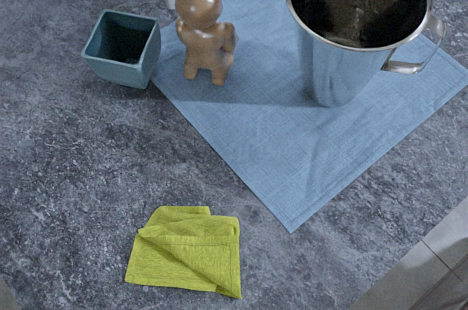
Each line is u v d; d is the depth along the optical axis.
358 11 0.654
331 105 0.688
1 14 0.786
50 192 0.646
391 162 0.663
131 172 0.659
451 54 0.745
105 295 0.586
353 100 0.707
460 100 0.707
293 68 0.733
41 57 0.746
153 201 0.640
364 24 0.662
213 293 0.586
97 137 0.683
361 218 0.628
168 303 0.581
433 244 1.462
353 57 0.536
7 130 0.689
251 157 0.666
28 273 0.598
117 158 0.668
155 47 0.675
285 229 0.622
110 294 0.587
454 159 0.665
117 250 0.611
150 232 0.611
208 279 0.587
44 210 0.635
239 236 0.618
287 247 0.611
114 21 0.687
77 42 0.759
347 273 0.596
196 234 0.606
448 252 1.451
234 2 0.793
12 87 0.722
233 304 0.580
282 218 0.627
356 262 0.602
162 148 0.675
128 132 0.687
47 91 0.718
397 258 0.604
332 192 0.643
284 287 0.589
